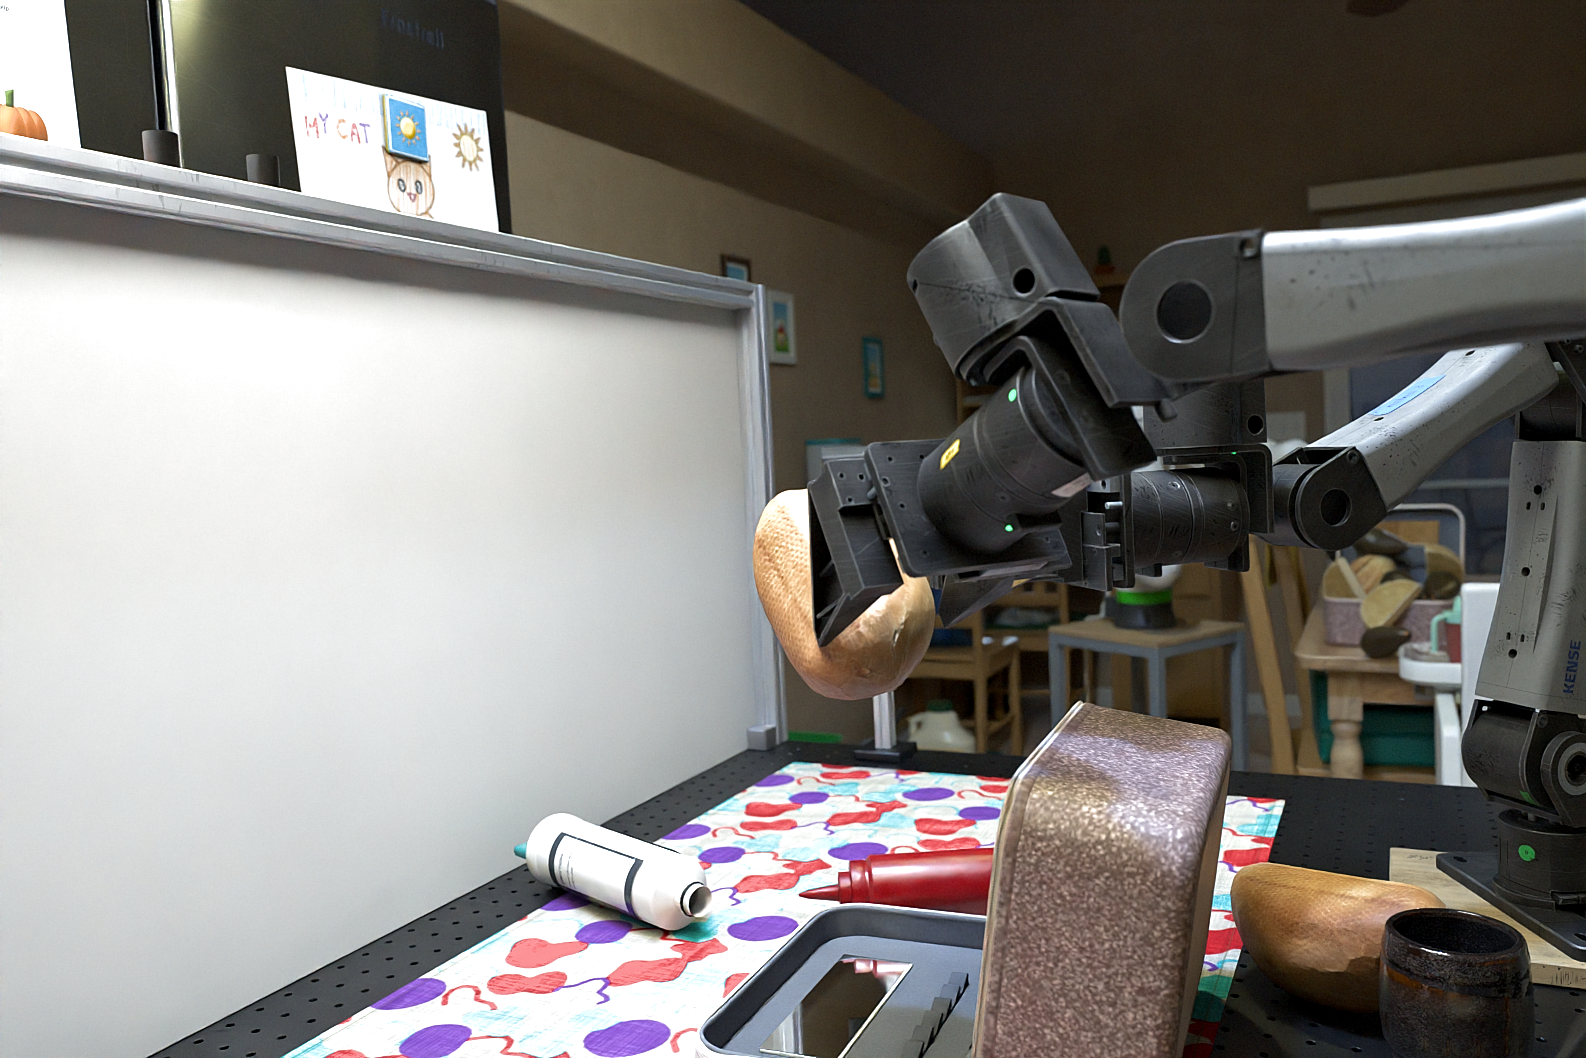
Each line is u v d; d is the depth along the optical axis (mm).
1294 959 786
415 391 1049
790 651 714
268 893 905
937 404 5237
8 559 740
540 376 1202
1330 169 4890
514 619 1161
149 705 822
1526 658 877
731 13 3294
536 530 1192
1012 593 4800
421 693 1049
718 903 1040
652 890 962
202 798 857
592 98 2993
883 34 5644
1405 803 1218
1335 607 2576
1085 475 555
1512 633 892
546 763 1200
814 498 637
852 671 674
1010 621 4959
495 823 1132
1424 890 773
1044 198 5387
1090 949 630
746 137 3614
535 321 1196
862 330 4504
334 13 1180
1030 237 556
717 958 928
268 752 907
